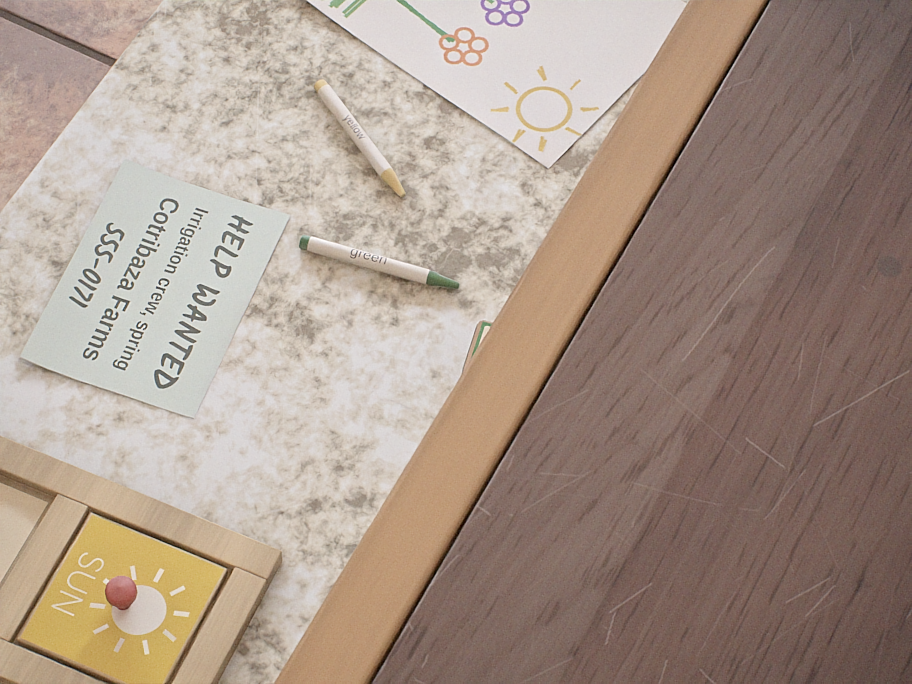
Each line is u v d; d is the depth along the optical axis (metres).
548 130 1.358
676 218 0.641
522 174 1.342
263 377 1.265
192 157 1.340
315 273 1.302
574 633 0.575
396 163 1.343
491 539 0.587
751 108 0.661
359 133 1.343
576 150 1.353
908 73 0.670
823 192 0.647
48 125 1.960
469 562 0.584
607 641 0.574
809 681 0.570
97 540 1.197
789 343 0.621
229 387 1.261
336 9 1.397
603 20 1.403
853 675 0.572
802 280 0.632
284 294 1.294
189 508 1.222
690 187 0.646
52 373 1.262
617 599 0.580
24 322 1.278
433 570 0.584
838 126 0.659
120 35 2.013
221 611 1.179
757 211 0.643
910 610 0.581
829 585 0.584
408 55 1.383
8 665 1.160
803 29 0.677
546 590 0.580
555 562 0.585
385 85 1.372
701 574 0.584
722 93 0.664
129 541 1.197
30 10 2.023
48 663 1.161
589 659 0.571
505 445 0.603
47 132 1.956
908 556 0.589
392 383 1.267
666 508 0.594
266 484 1.231
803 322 0.625
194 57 1.378
